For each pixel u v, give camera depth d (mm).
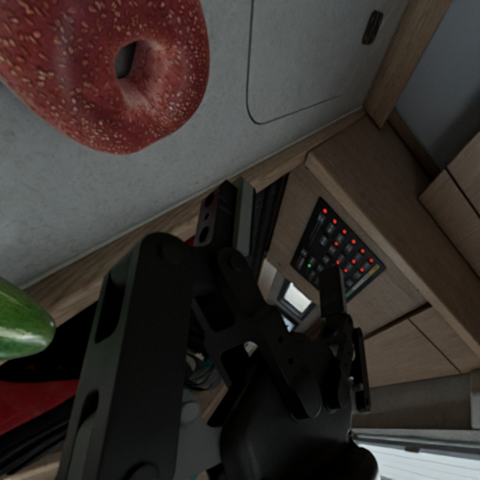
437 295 428
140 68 108
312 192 410
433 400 678
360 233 428
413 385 775
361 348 162
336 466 83
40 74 75
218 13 132
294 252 556
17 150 95
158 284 51
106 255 154
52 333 97
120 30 82
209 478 64
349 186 371
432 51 473
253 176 254
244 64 169
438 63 481
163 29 94
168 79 112
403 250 410
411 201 505
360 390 144
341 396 103
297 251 544
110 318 54
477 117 514
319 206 421
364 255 459
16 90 78
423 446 662
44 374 161
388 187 458
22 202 106
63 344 167
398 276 463
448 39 452
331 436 101
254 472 62
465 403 584
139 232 170
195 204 203
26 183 104
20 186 103
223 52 149
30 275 128
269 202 428
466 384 598
